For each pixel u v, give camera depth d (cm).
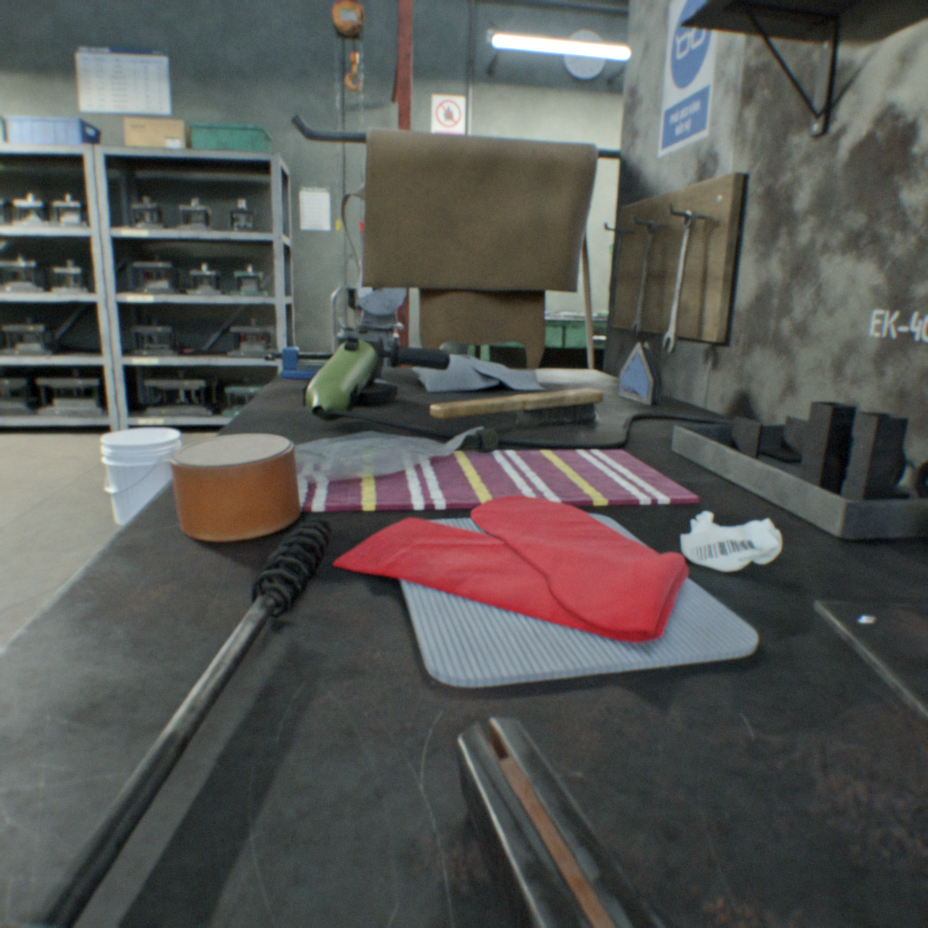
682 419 91.8
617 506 52.5
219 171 450.7
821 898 17.9
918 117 66.6
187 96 442.3
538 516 46.9
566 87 478.1
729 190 99.7
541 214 149.9
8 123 386.0
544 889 15.1
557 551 39.4
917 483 52.3
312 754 23.3
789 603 36.2
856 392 76.8
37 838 19.1
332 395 77.6
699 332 109.9
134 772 20.1
